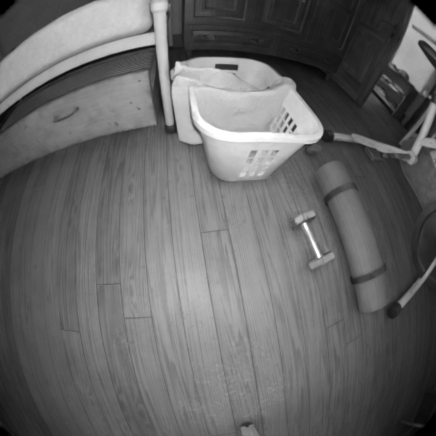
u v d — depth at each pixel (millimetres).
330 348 446
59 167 649
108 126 614
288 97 546
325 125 882
